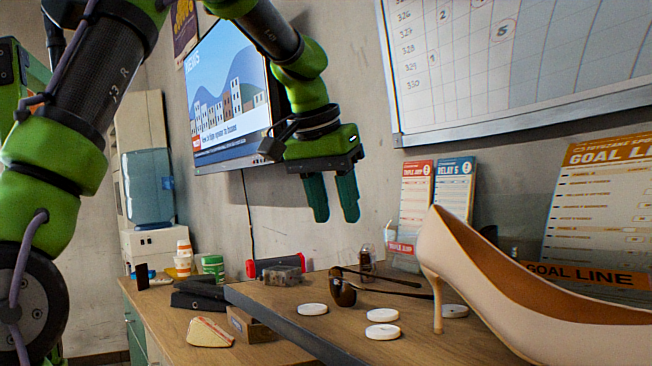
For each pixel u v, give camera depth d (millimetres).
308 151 652
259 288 878
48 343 328
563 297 443
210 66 1550
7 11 3189
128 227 2841
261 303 776
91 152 340
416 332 541
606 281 525
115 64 358
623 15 556
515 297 464
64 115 343
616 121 568
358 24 954
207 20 1909
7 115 546
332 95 1112
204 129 1703
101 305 3383
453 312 560
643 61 544
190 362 1111
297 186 1357
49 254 328
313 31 1144
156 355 1463
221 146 1548
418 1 751
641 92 541
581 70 572
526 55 609
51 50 816
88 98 351
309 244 1330
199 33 2034
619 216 540
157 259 2493
